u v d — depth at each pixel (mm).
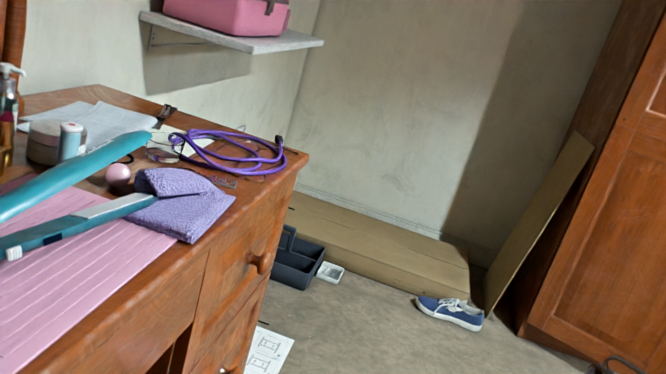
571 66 2414
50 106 886
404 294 2245
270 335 1753
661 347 1858
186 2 1185
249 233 851
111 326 447
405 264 2300
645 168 1834
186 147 875
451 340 2014
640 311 1886
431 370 1809
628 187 1869
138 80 1275
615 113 1891
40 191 484
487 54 2482
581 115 2314
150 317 552
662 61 1773
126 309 466
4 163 620
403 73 2590
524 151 2551
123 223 589
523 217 2425
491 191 2633
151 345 581
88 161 533
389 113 2653
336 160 2775
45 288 454
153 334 576
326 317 1936
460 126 2590
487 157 2597
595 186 1928
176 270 548
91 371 464
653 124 1806
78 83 1069
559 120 2482
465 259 2517
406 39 2547
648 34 1830
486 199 2649
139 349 552
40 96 919
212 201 667
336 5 2582
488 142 2579
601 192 1919
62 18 968
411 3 2503
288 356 1681
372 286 2236
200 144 907
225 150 914
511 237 2453
